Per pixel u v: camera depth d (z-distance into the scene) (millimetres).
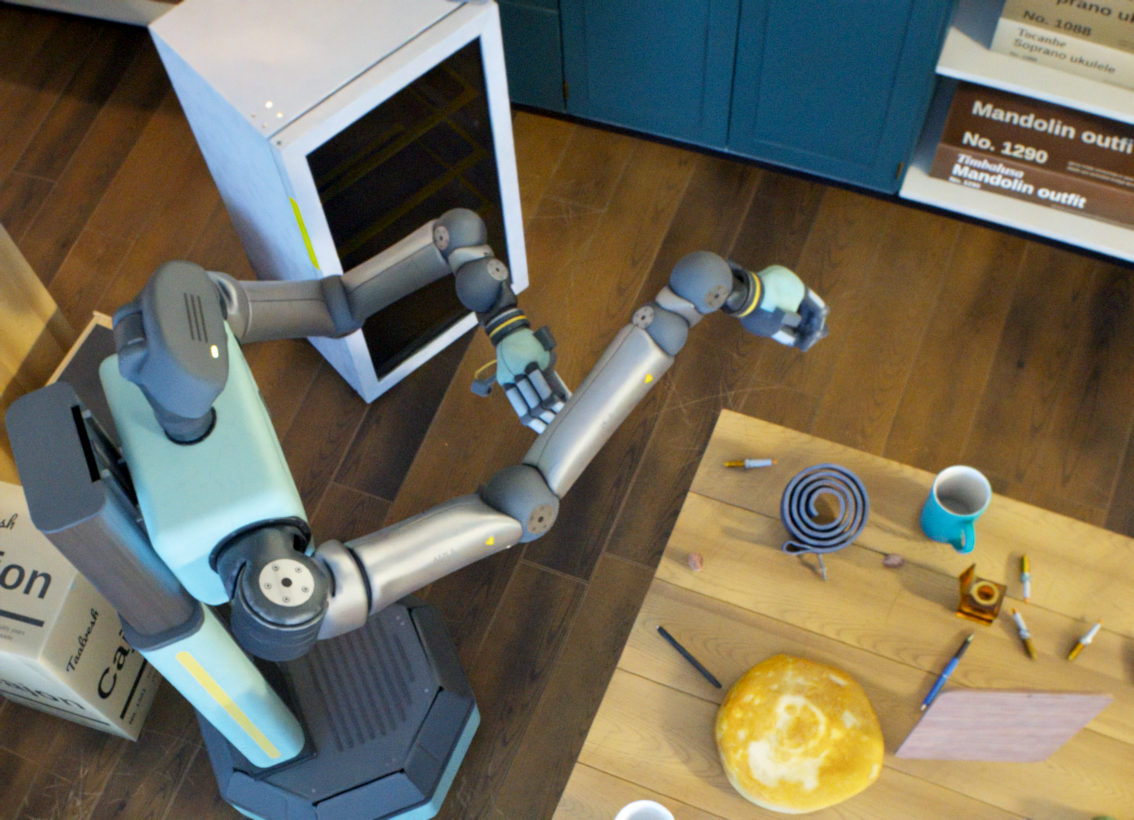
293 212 2334
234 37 2235
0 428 2630
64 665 2380
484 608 2712
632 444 2769
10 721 2841
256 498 1477
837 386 2722
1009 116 2612
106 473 1487
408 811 2421
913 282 2767
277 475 1487
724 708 1702
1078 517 2527
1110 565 1695
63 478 1482
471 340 2930
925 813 1641
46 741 2808
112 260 3209
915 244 2797
